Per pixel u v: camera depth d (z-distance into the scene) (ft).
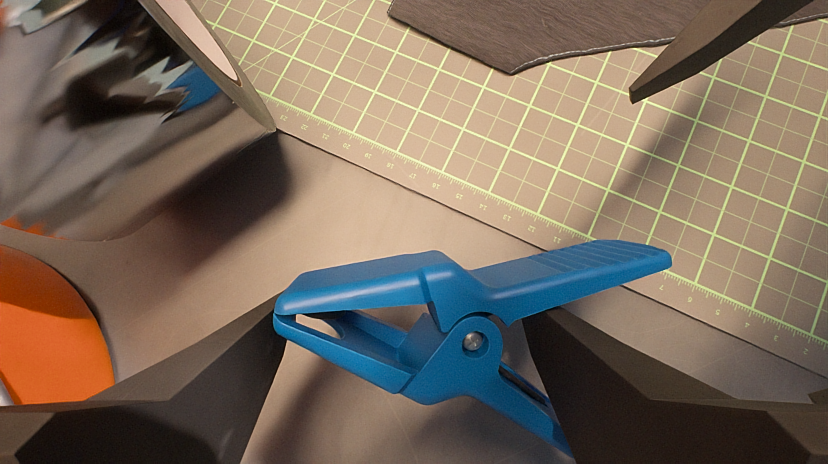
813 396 0.255
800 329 0.526
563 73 0.615
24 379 0.434
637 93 0.291
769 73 0.593
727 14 0.244
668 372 0.251
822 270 0.538
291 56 0.654
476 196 0.589
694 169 0.574
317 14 0.665
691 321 0.547
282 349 0.381
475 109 0.614
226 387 0.288
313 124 0.629
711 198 0.565
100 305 0.609
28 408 0.180
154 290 0.608
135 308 0.605
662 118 0.591
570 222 0.573
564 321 0.325
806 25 0.602
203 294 0.601
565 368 0.316
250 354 0.320
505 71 0.614
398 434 0.547
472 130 0.609
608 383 0.262
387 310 0.578
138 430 0.208
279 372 0.573
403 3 0.635
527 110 0.608
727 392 0.528
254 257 0.606
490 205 0.585
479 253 0.584
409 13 0.631
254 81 0.650
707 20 0.251
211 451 0.274
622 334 0.550
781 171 0.565
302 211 0.614
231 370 0.293
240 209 0.622
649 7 0.617
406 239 0.595
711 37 0.250
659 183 0.574
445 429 0.544
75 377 0.501
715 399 0.223
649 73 0.276
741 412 0.170
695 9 0.611
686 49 0.260
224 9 0.679
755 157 0.571
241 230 0.616
